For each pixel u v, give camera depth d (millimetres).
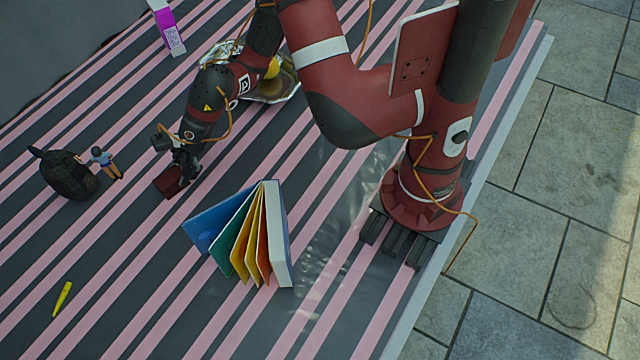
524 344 1751
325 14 752
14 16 1211
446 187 941
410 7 1563
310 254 1062
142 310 998
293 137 1258
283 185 1171
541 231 2017
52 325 984
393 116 789
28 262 1069
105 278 1042
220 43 1423
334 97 766
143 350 951
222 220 985
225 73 970
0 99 1272
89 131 1290
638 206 2078
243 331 968
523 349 1741
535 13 2857
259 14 988
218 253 923
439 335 1780
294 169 1198
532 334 1771
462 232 2025
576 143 2282
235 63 1047
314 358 933
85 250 1083
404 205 1039
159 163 1220
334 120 778
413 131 906
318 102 781
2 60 1232
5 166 1229
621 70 2561
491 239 2002
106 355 947
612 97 2448
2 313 1001
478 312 1825
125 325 981
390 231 1090
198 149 1072
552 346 1744
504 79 1361
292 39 768
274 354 940
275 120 1294
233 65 1031
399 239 1034
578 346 1741
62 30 1338
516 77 1364
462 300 1855
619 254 1946
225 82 964
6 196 1174
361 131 782
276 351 943
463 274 1916
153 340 962
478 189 1152
